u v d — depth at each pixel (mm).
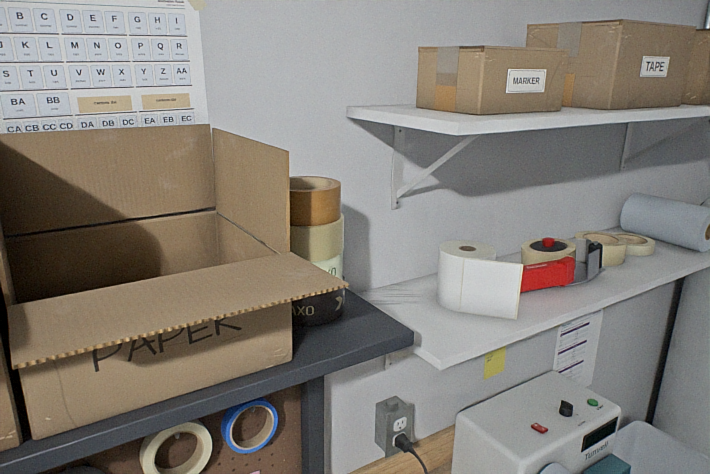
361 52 922
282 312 634
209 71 790
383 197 1034
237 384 613
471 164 1143
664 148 1565
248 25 803
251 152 667
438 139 1072
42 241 694
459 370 1310
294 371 644
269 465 1023
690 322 1600
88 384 529
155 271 787
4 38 645
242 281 526
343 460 1168
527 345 1445
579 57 971
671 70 1019
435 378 1267
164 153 755
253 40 813
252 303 473
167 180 765
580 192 1391
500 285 947
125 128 721
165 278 536
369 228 1036
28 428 535
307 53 868
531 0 1112
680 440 1651
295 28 845
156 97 758
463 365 1313
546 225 1348
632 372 1846
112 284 758
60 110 697
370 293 1055
